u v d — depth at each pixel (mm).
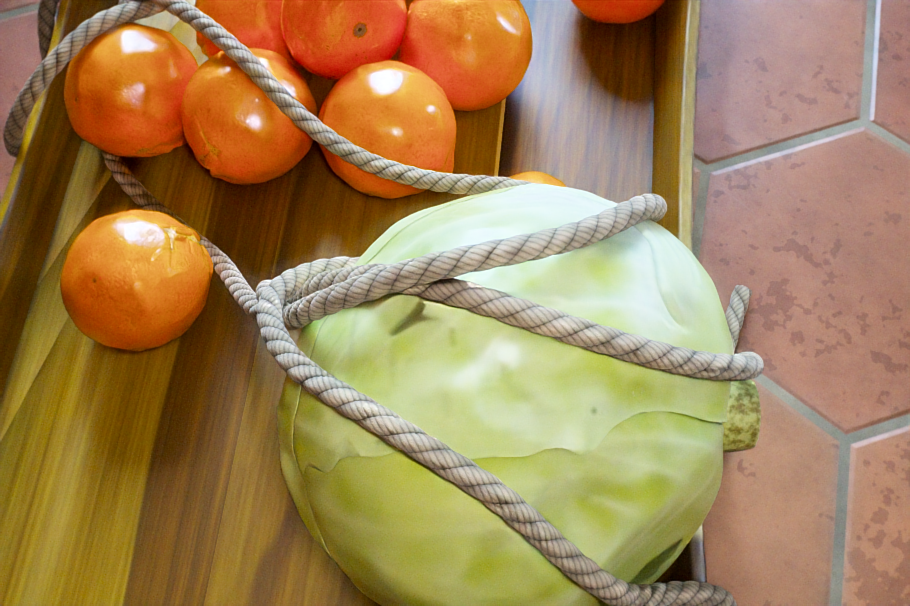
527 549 347
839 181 557
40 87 518
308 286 389
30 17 635
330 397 341
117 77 514
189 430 498
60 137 561
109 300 464
